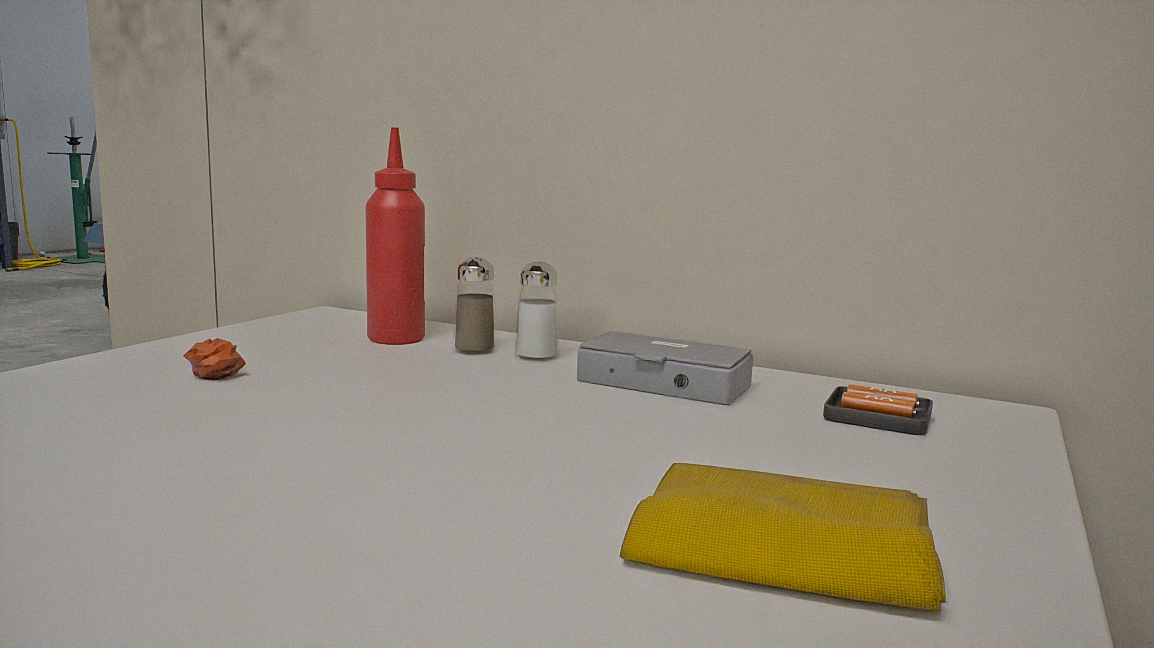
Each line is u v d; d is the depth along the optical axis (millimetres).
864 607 361
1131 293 648
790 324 767
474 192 891
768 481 479
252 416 582
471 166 888
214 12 1011
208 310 1097
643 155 802
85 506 433
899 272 719
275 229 1023
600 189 827
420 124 907
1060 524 451
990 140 673
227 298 1078
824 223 739
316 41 951
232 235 1056
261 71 993
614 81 803
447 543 406
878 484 498
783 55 732
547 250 864
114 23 1089
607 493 472
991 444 576
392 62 910
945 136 687
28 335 3913
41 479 465
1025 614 359
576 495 467
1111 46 628
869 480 504
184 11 1032
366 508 442
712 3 751
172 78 1059
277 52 978
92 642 317
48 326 4108
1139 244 640
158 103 1077
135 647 315
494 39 852
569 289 860
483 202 888
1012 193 672
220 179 1050
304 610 344
